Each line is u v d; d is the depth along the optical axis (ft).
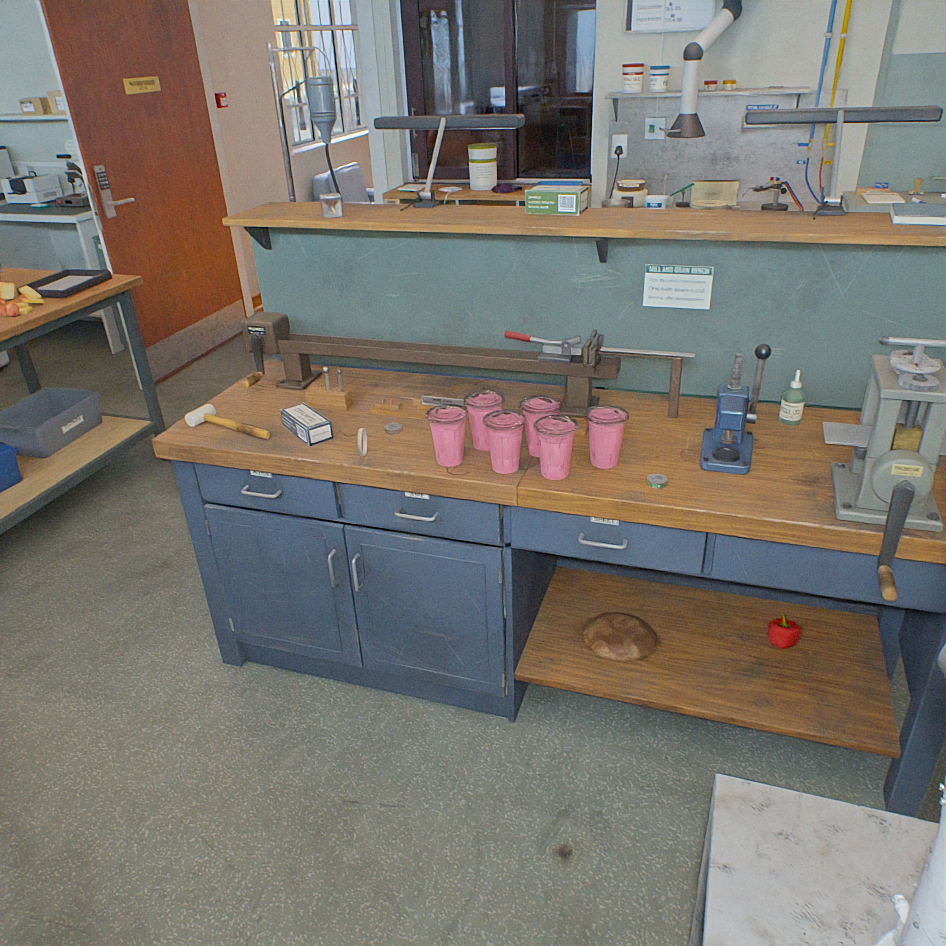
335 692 7.701
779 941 2.547
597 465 6.017
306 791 6.697
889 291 6.242
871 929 2.570
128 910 5.845
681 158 13.177
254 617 7.633
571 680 6.866
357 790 6.684
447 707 7.466
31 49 16.096
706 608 7.640
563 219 6.677
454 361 7.059
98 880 6.067
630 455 6.186
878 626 7.324
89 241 15.664
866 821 2.912
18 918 5.833
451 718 7.344
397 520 6.481
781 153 12.683
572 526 5.961
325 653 7.554
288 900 5.856
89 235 15.646
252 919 5.742
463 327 7.560
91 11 12.563
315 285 7.856
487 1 13.240
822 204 6.351
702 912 3.353
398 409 7.017
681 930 5.543
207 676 7.975
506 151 14.240
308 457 6.386
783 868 2.764
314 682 7.834
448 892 5.856
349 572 6.958
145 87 13.820
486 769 6.818
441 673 7.167
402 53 14.120
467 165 14.628
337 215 7.146
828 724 6.325
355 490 6.471
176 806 6.624
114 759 7.093
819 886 2.702
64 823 6.529
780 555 5.538
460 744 7.070
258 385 7.792
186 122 14.921
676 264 6.657
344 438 6.666
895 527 4.975
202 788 6.772
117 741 7.276
